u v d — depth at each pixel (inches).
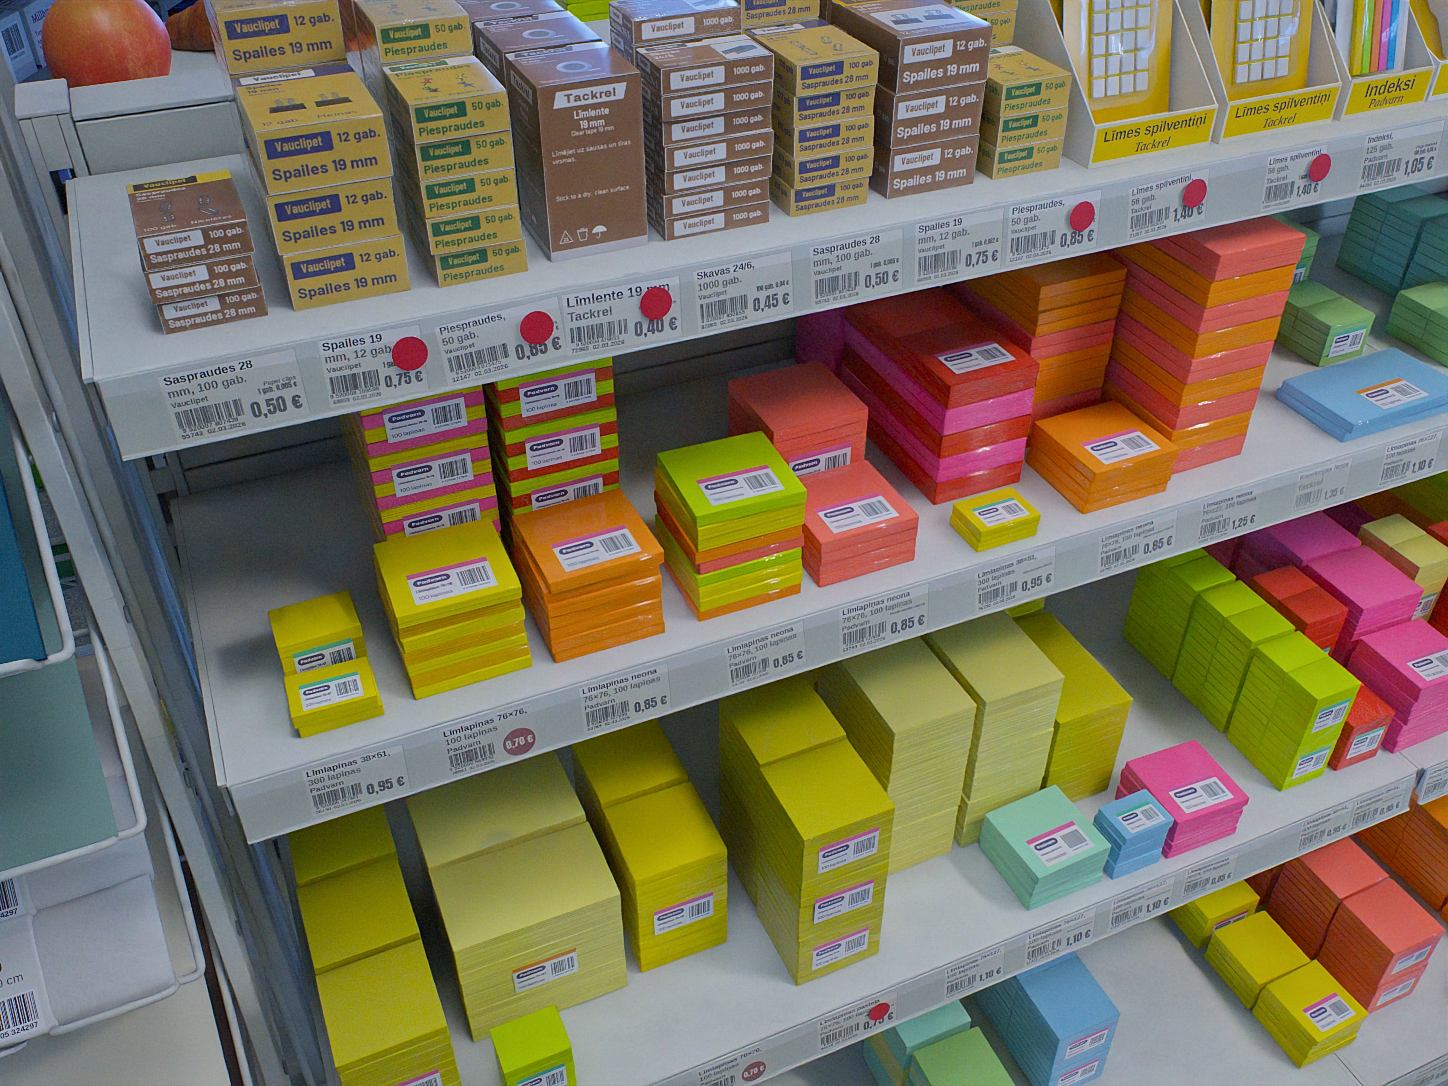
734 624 33.64
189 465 37.88
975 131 30.81
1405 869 63.11
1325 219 51.68
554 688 31.83
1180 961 59.87
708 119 27.91
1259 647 46.12
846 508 34.99
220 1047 36.22
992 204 30.80
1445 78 35.91
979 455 37.27
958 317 38.42
